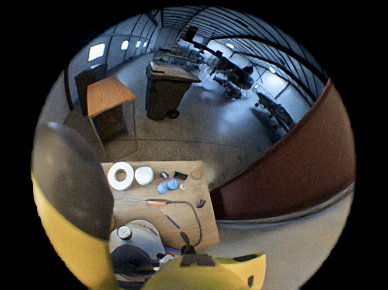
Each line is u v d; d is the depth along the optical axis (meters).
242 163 2.422
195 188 0.661
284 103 9.967
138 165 0.577
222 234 0.777
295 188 0.395
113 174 0.444
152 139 1.737
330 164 0.164
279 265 0.136
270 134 4.900
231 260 0.071
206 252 0.493
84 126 1.189
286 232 0.333
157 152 1.672
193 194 0.635
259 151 3.142
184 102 2.645
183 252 0.214
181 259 0.070
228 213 0.958
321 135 0.207
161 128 1.918
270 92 11.692
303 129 0.322
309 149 0.304
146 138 1.697
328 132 0.151
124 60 2.869
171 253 0.425
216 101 3.546
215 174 1.941
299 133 0.354
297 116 8.501
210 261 0.059
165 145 1.790
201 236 0.524
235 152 2.489
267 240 0.375
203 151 2.070
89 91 0.526
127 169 0.491
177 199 0.587
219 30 3.730
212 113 2.918
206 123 2.540
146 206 0.500
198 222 0.562
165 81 1.160
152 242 0.222
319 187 0.234
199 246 0.498
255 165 0.669
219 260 0.067
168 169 0.646
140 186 0.533
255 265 0.056
